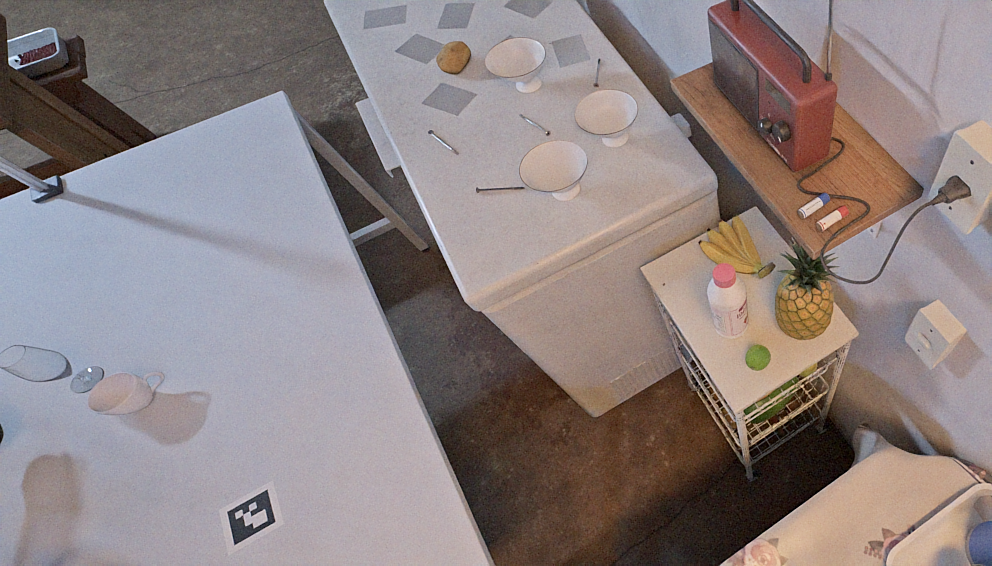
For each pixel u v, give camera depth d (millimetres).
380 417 1124
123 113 2352
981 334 852
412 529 1027
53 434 1103
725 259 1176
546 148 1164
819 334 1096
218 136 1471
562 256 1137
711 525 1750
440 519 1036
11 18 2849
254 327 1214
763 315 1156
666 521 1754
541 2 1500
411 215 2293
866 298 1148
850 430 1770
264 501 1048
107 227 1333
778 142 775
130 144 2291
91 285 1259
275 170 1419
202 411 1127
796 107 680
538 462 1835
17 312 1227
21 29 2810
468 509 1059
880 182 787
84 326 1212
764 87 725
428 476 1072
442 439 1867
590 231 1153
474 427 1887
